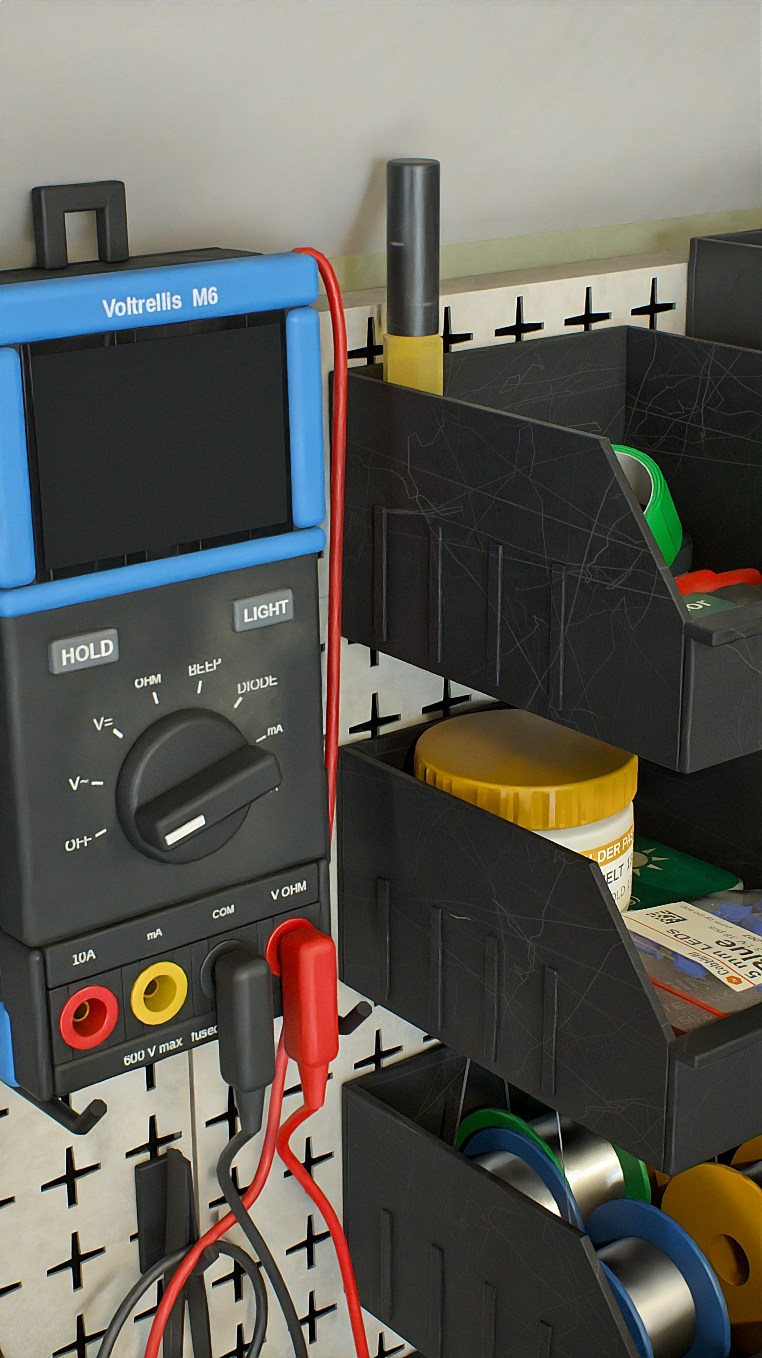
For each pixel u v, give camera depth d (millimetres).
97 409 470
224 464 494
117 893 504
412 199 531
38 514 467
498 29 516
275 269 489
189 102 484
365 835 586
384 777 573
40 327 456
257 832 526
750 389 581
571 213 617
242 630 507
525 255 617
